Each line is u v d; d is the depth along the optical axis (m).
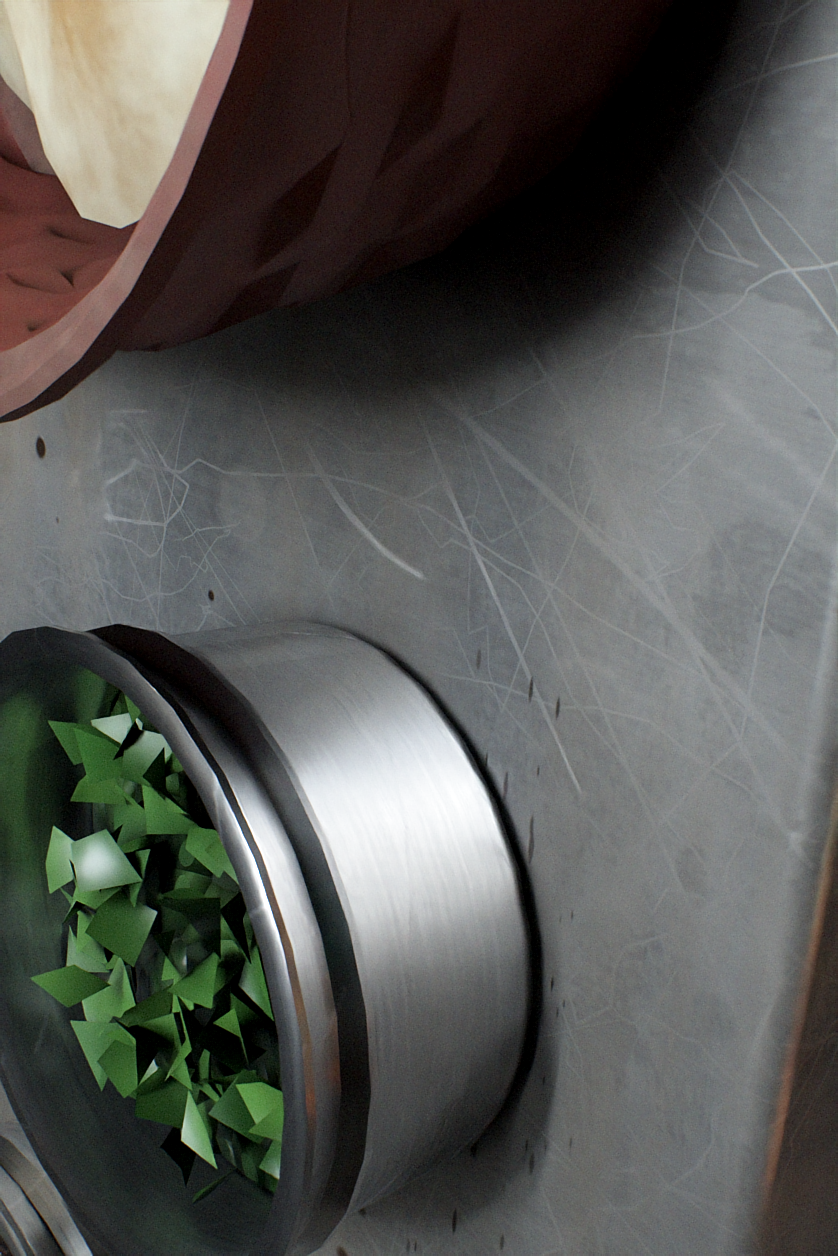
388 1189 0.200
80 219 0.235
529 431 0.187
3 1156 0.260
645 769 0.181
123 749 0.208
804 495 0.159
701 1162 0.184
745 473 0.164
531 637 0.192
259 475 0.229
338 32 0.125
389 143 0.145
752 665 0.167
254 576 0.234
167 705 0.179
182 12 0.182
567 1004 0.197
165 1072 0.222
